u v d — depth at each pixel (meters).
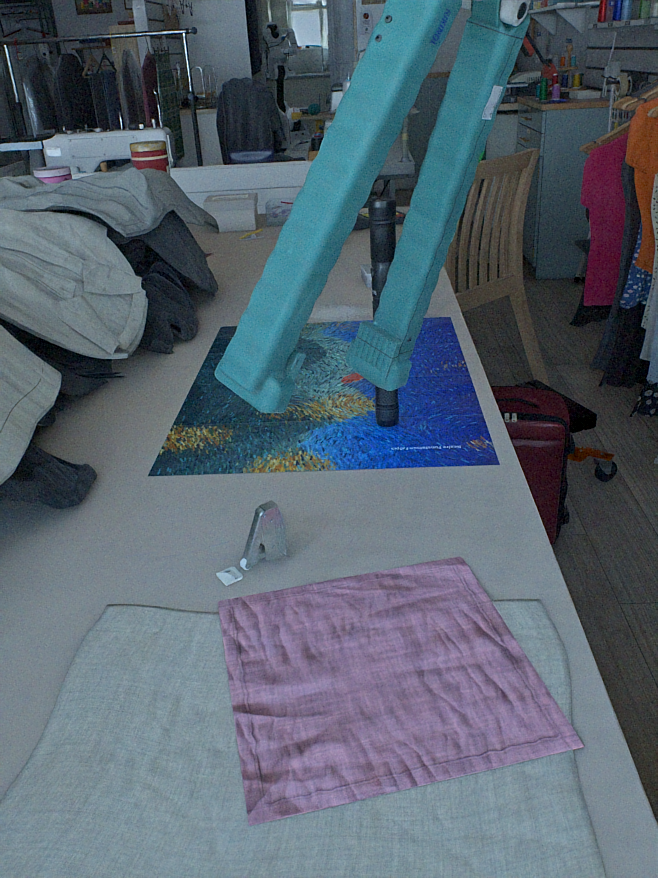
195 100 5.040
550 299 3.923
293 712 0.492
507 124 4.608
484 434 0.825
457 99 0.507
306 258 0.454
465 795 0.433
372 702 0.496
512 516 0.683
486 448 0.797
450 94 0.509
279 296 0.465
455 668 0.519
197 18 5.547
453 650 0.534
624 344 2.640
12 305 0.907
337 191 0.442
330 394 0.943
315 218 0.450
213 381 1.001
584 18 4.381
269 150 2.468
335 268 1.480
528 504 0.699
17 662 0.550
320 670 0.524
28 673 0.540
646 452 2.456
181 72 5.566
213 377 1.013
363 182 0.447
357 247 1.624
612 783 0.435
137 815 0.432
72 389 0.916
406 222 0.560
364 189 0.451
